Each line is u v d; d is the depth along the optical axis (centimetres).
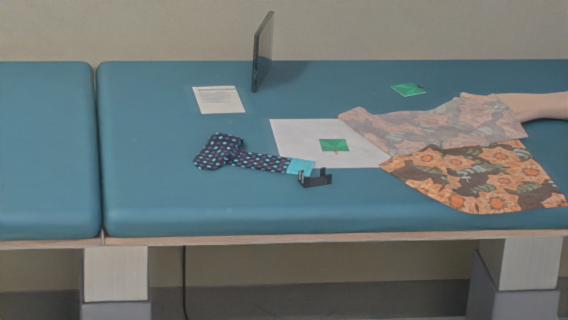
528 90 311.3
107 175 268.4
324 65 317.2
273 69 313.8
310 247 348.0
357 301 356.3
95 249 287.4
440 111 297.1
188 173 269.5
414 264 354.2
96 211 256.7
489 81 314.4
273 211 260.1
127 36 317.6
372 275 354.0
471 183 271.9
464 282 358.1
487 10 326.4
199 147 279.1
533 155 283.9
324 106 298.6
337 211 261.7
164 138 281.7
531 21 329.1
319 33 323.4
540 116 297.1
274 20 320.6
